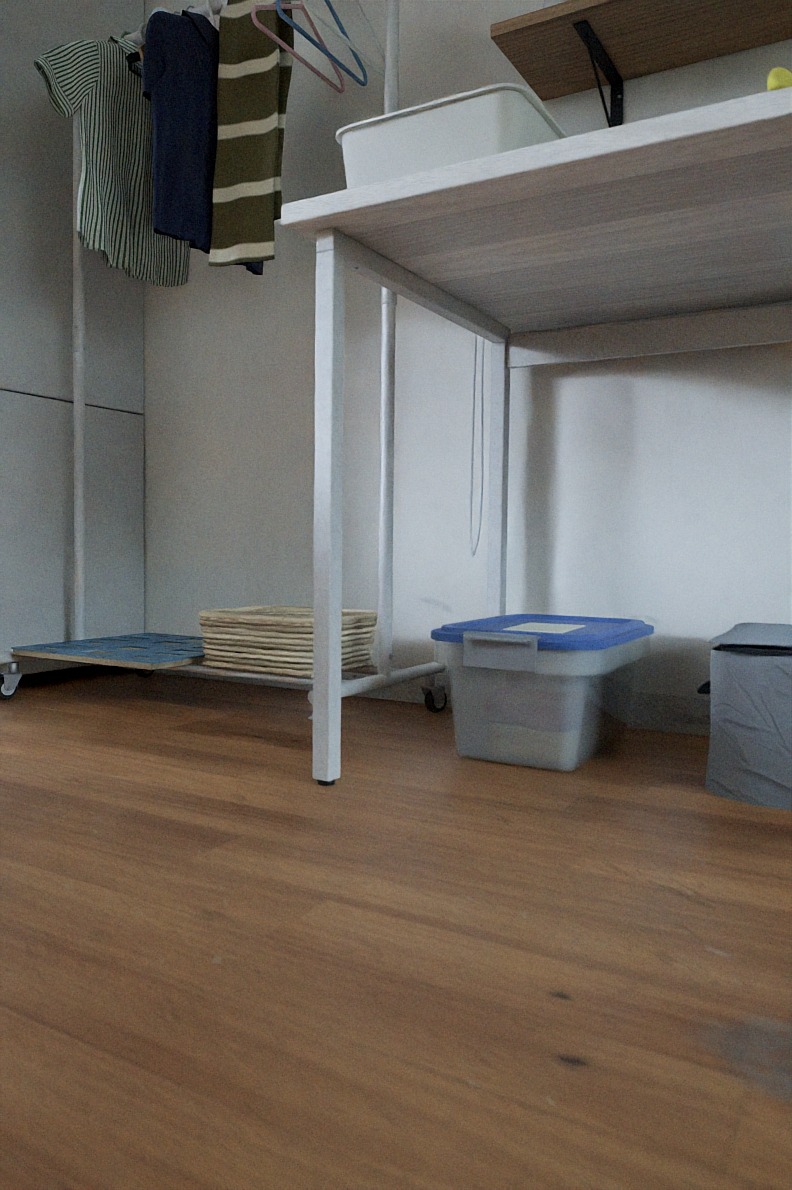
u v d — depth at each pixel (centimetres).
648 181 101.5
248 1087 53.8
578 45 150.1
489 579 172.2
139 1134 49.3
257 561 210.9
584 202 108.0
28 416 197.3
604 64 155.2
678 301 150.3
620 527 165.8
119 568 222.1
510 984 67.1
